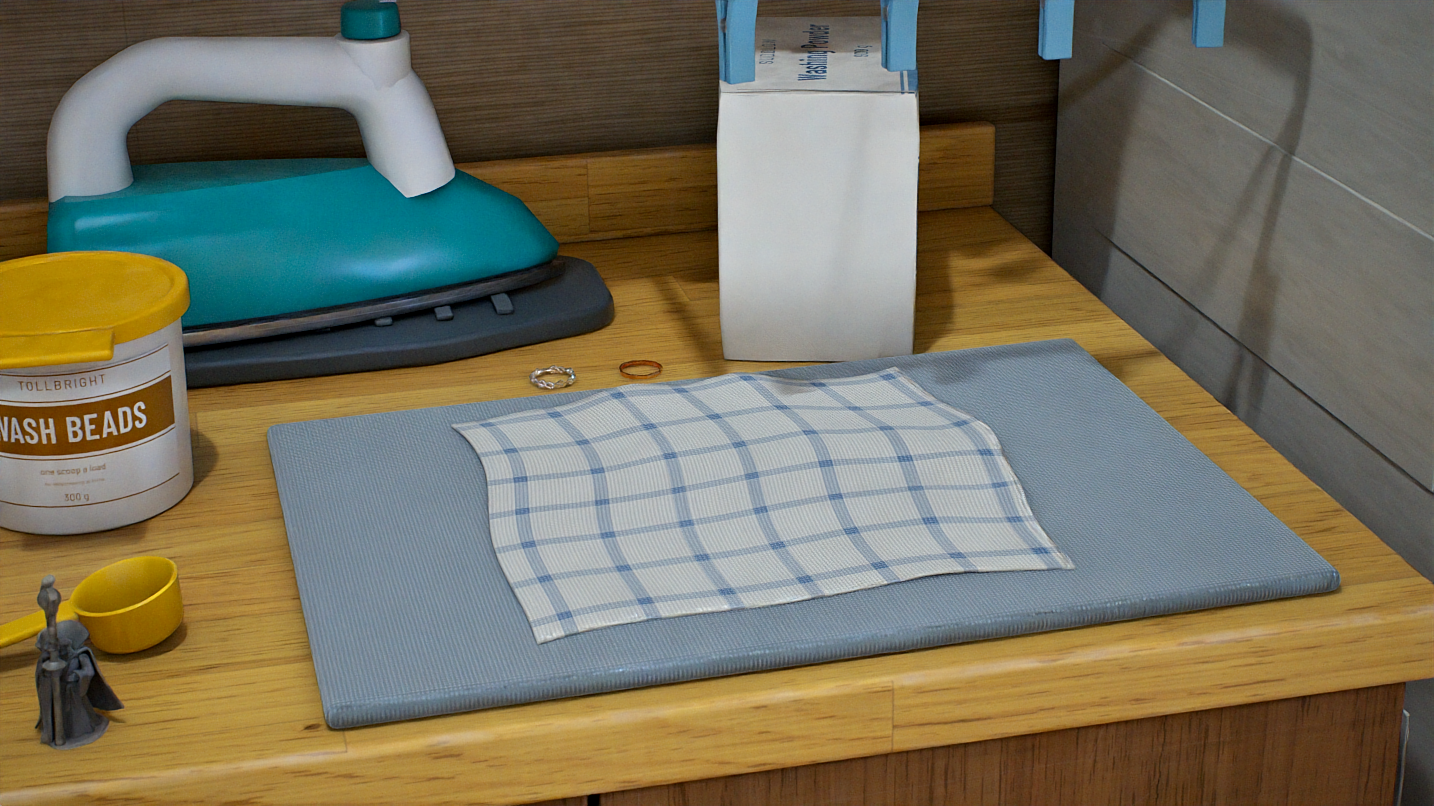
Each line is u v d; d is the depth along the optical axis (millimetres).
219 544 888
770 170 1019
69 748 749
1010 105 1270
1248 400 1064
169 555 880
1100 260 1220
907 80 1021
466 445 949
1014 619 805
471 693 763
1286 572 831
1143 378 1029
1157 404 1001
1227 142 1055
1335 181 960
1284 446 1033
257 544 887
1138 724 838
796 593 818
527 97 1207
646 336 1088
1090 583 825
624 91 1217
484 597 823
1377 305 936
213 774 737
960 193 1256
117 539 893
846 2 1228
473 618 808
